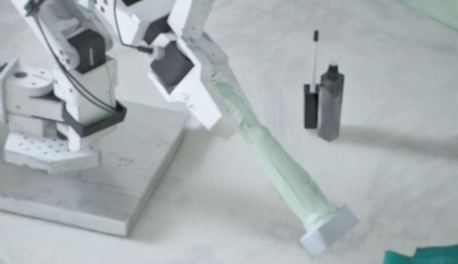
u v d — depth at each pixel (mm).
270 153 1054
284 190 1058
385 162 1305
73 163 1253
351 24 1517
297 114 1369
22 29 1498
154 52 1060
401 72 1437
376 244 1204
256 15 1530
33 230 1212
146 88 1404
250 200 1253
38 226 1217
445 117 1369
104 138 1300
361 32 1503
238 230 1217
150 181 1247
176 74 1066
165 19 1097
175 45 1066
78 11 1204
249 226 1222
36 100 1245
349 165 1300
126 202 1219
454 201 1256
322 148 1322
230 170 1290
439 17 1529
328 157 1310
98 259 1181
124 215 1204
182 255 1188
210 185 1271
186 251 1192
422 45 1483
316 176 1285
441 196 1262
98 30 1201
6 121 1271
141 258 1183
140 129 1313
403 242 1206
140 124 1320
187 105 1058
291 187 1051
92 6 1121
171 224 1223
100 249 1192
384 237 1212
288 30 1504
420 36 1498
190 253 1190
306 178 1053
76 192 1230
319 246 1046
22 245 1195
